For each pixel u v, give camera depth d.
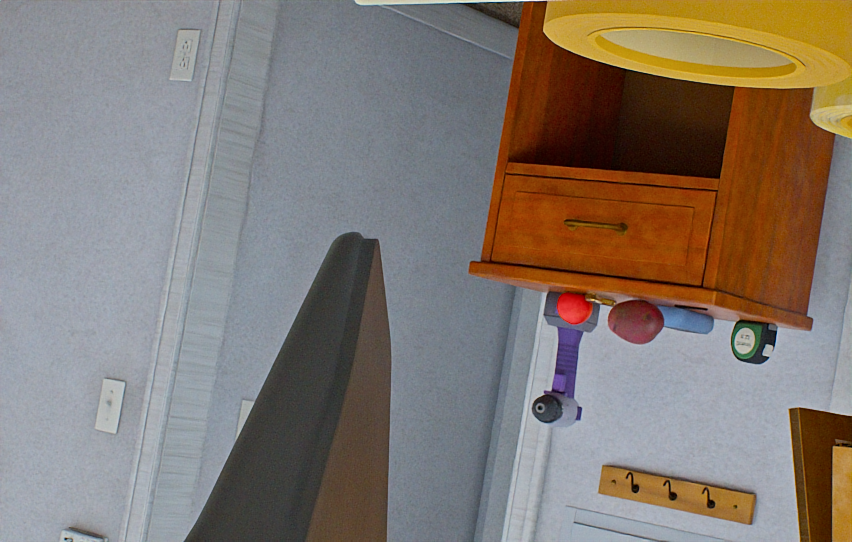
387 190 4.495
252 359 4.179
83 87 4.243
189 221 3.948
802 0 0.640
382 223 4.493
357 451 0.119
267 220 4.171
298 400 0.113
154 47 4.117
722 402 3.130
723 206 2.750
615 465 3.240
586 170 2.911
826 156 2.988
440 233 4.679
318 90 4.262
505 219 2.988
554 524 3.299
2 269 4.326
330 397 0.114
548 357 3.339
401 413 4.627
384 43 4.430
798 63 0.674
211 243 3.967
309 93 4.239
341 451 0.114
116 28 4.203
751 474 3.078
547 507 3.313
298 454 0.110
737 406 3.112
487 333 4.882
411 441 4.671
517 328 4.922
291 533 0.106
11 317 4.281
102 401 4.047
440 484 4.786
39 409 4.177
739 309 2.785
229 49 3.958
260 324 4.188
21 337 4.250
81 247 4.169
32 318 4.236
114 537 3.972
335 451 0.112
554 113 3.101
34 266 4.258
